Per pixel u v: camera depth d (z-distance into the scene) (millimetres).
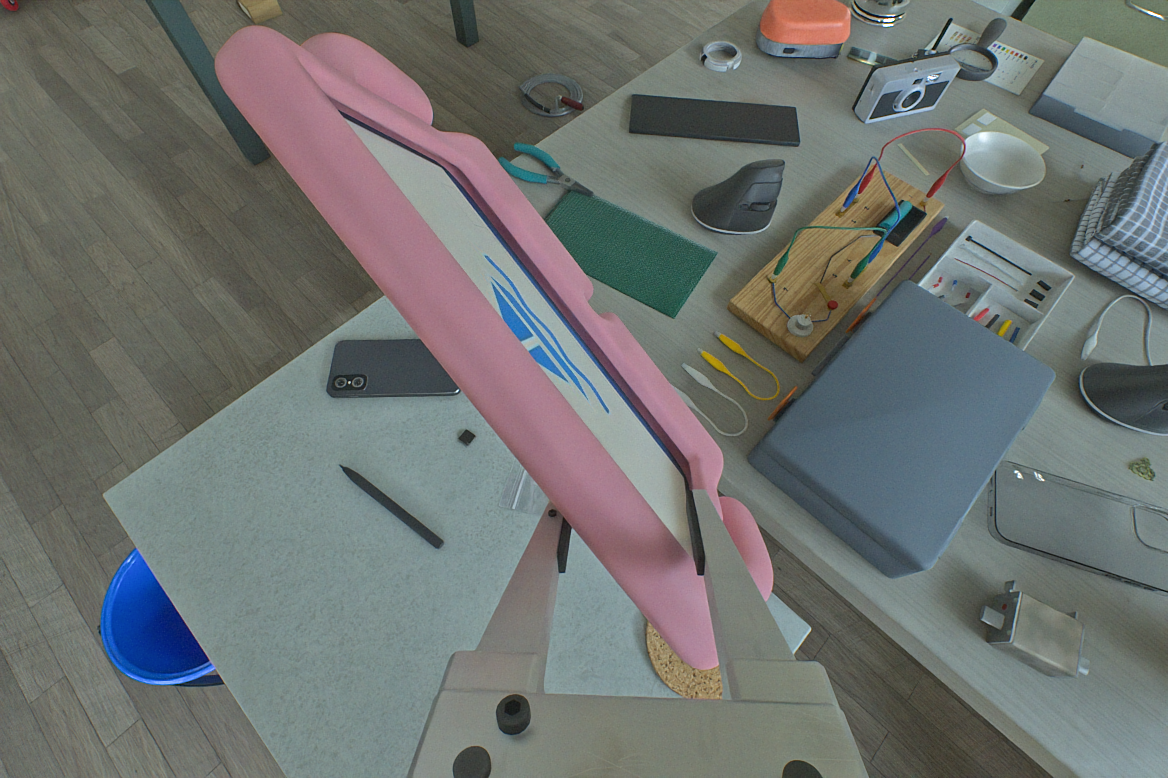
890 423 484
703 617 159
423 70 1984
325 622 504
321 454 578
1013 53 831
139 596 966
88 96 1894
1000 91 791
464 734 94
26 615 1142
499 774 88
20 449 1307
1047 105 749
